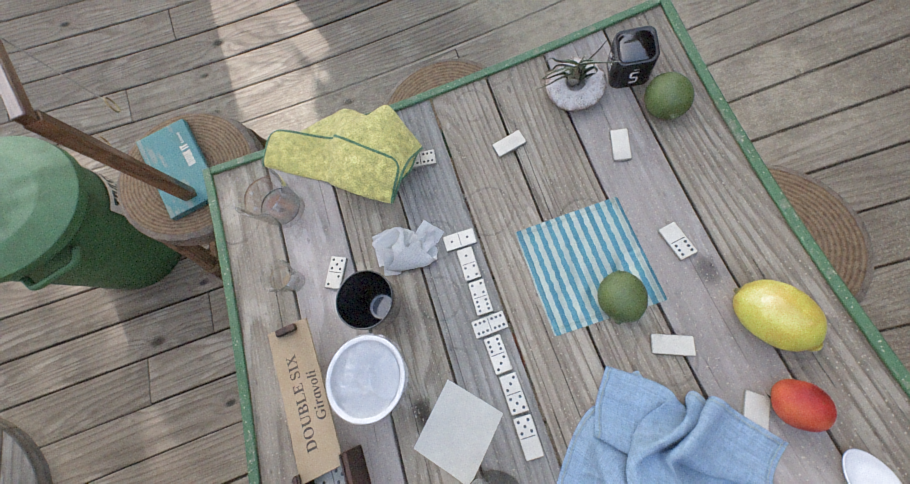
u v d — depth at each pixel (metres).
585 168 0.767
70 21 1.990
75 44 1.960
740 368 0.661
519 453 0.669
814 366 0.653
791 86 1.518
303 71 1.801
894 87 1.476
